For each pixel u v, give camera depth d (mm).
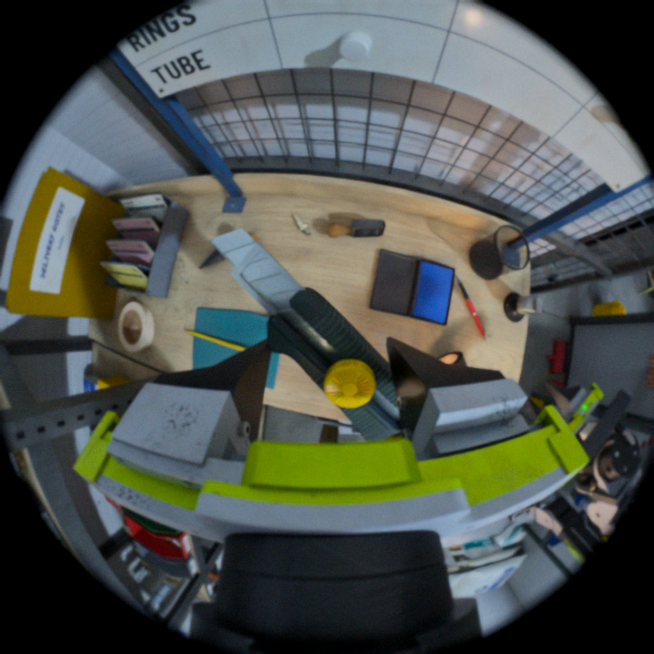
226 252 116
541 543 566
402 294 416
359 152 382
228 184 387
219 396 69
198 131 242
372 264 423
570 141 104
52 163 185
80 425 183
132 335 444
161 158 402
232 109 278
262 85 229
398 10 57
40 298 217
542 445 55
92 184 350
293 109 285
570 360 1222
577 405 222
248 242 114
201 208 445
